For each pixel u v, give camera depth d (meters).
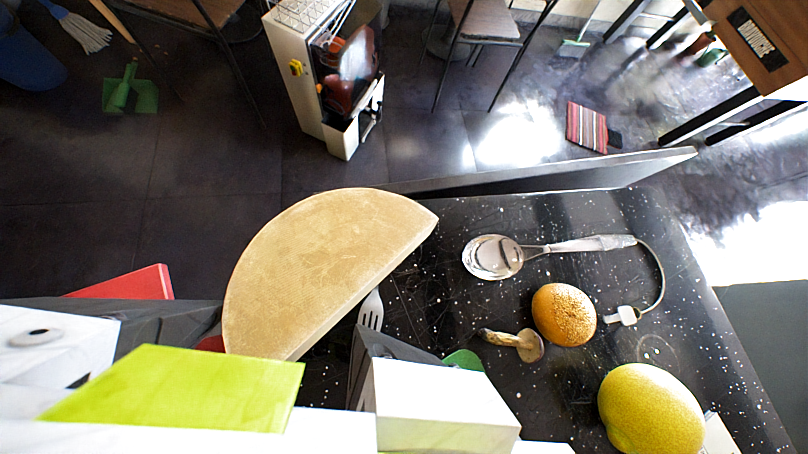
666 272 0.341
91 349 0.051
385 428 0.054
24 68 1.055
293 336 0.103
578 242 0.307
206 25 0.903
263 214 1.160
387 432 0.054
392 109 1.525
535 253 0.291
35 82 1.109
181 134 1.209
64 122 1.120
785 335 0.519
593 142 1.768
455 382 0.072
